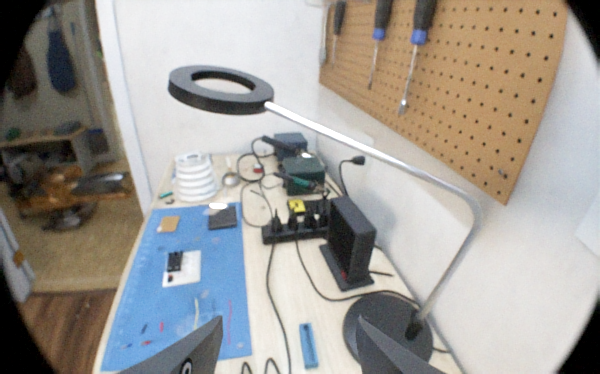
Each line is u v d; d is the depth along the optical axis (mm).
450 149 443
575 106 262
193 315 523
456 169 433
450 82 427
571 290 274
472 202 332
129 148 1092
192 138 1154
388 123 625
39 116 2575
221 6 946
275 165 1132
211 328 97
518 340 346
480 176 386
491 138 362
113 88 970
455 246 475
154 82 1013
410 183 598
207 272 622
